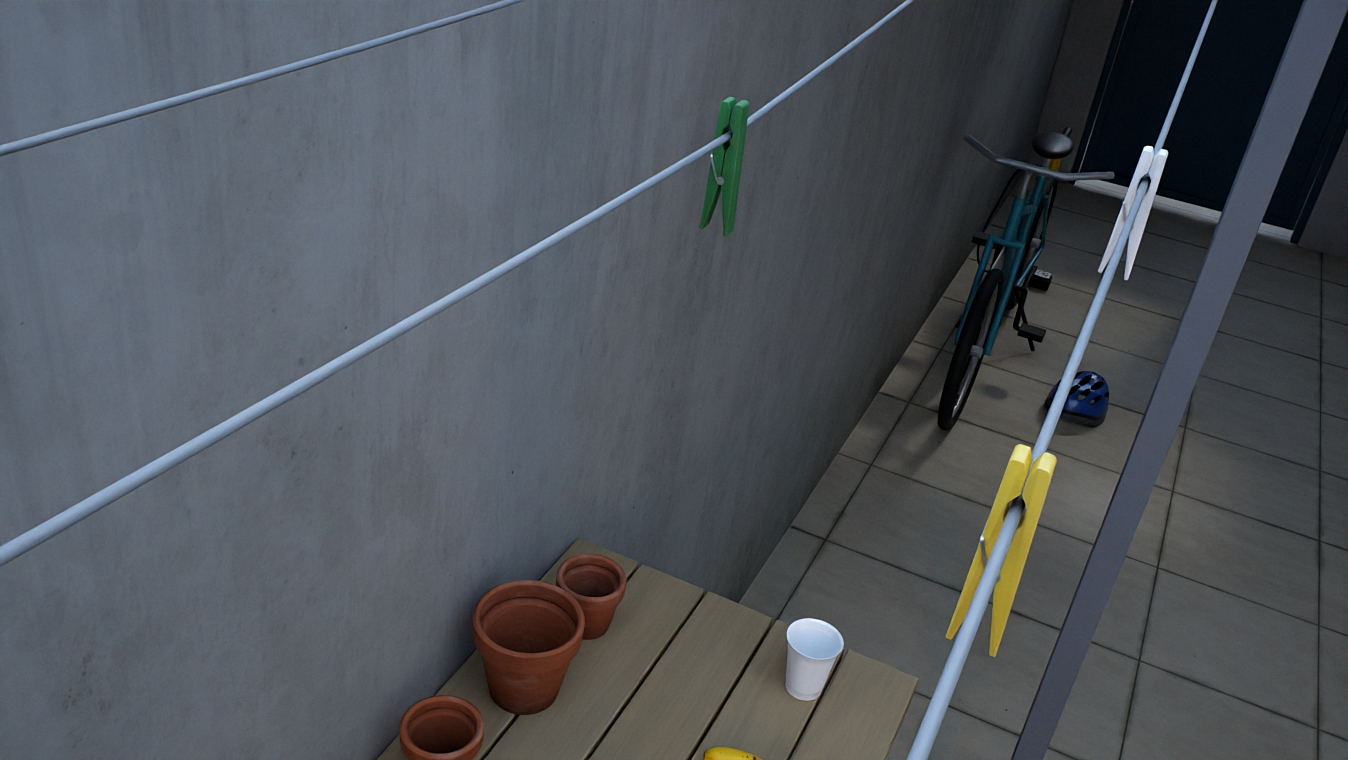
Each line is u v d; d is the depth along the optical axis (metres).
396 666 1.338
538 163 1.263
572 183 1.351
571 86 1.275
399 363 1.139
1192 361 1.431
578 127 1.320
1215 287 1.383
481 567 1.461
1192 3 5.065
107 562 0.865
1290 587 3.194
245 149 0.857
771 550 3.055
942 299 4.416
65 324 0.760
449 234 1.146
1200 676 2.863
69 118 0.714
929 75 2.946
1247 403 4.013
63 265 0.744
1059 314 4.420
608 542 1.867
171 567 0.931
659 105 1.503
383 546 1.224
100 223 0.760
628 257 1.570
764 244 2.119
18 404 0.747
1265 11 4.960
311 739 1.217
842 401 3.288
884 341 3.598
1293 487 3.608
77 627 0.858
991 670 2.801
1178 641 2.960
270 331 0.948
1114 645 2.922
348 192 0.982
